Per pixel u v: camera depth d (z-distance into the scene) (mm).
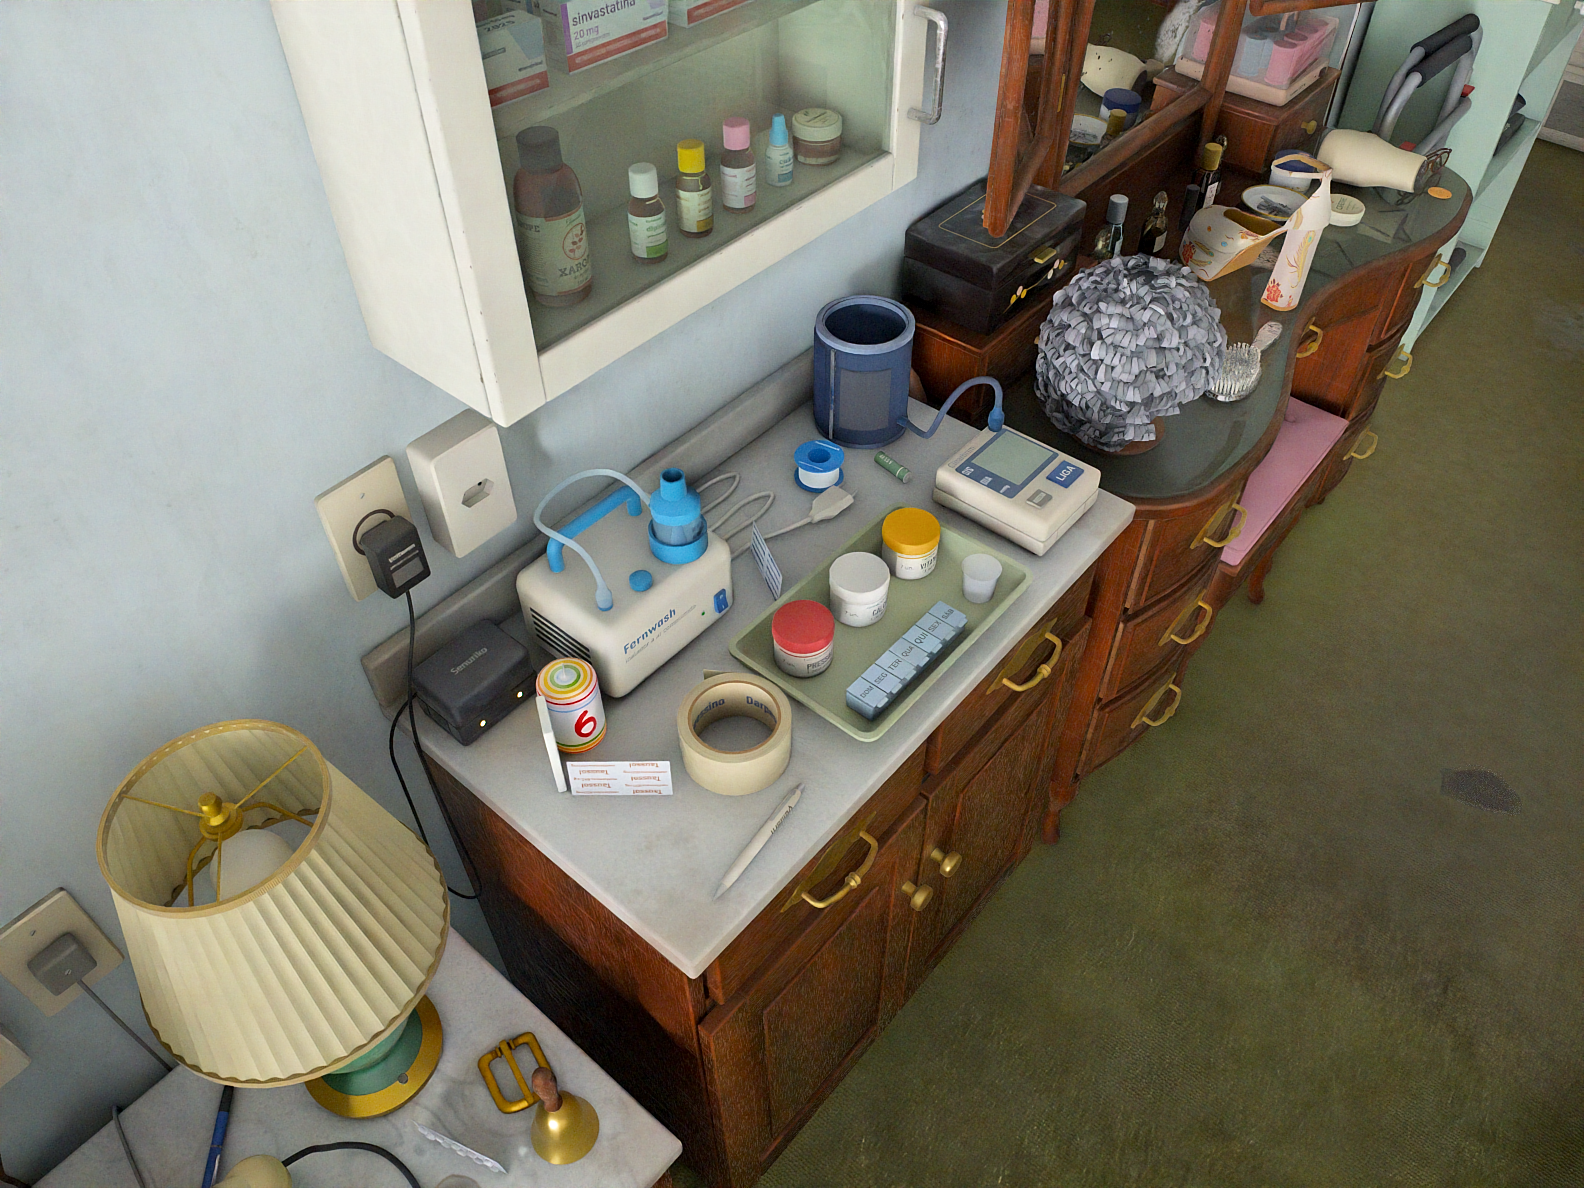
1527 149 2931
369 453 955
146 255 734
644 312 882
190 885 796
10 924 885
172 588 867
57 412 736
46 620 797
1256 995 1726
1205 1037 1683
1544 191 3507
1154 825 1938
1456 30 2181
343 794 826
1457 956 1762
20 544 757
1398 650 2201
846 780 1024
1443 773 2000
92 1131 1065
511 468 1095
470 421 1002
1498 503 2492
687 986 997
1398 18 2440
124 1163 1004
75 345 725
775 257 977
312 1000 803
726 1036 1076
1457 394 2769
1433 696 2121
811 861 1039
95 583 814
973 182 1509
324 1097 1032
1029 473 1229
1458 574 2342
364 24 657
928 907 1441
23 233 669
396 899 854
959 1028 1700
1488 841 1903
